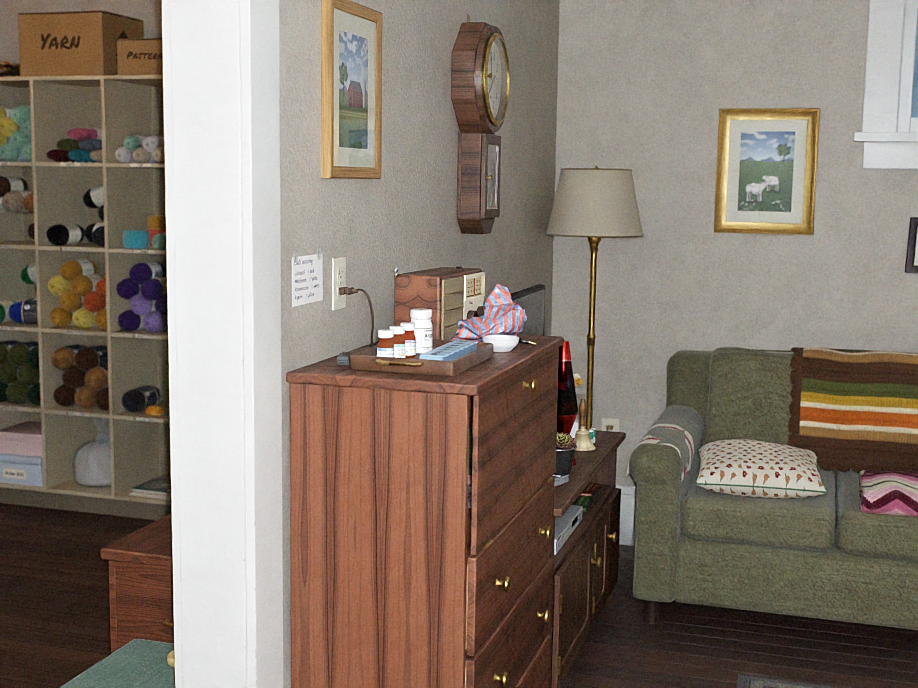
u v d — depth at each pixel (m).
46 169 4.926
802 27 4.268
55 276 4.963
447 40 3.243
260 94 2.162
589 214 4.221
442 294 2.656
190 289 2.207
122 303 4.923
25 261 5.346
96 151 4.819
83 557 4.441
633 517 4.666
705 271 4.481
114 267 4.854
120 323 4.853
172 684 2.630
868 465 4.003
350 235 2.659
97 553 4.491
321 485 2.345
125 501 4.969
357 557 2.342
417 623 2.321
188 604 2.296
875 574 3.601
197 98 2.153
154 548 2.962
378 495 2.311
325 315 2.549
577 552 3.274
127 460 5.024
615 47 4.474
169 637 2.943
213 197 2.169
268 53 2.184
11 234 5.244
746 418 4.160
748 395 4.158
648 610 3.850
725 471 3.717
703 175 4.438
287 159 2.329
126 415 4.893
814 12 4.250
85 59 4.769
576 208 4.241
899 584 3.584
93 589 4.099
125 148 4.774
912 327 4.287
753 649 3.656
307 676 2.410
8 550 4.510
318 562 2.369
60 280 4.943
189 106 2.159
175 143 2.178
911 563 3.578
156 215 5.007
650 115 4.468
